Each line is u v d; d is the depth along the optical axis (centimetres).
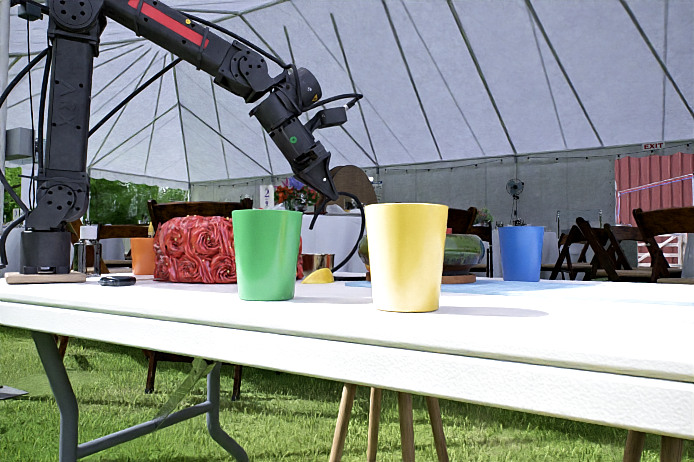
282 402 193.6
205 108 1049.9
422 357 32.4
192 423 165.5
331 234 264.0
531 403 28.9
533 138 934.7
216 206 201.8
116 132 1091.6
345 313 39.2
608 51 700.5
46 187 69.2
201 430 163.4
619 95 780.0
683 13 620.3
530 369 29.0
